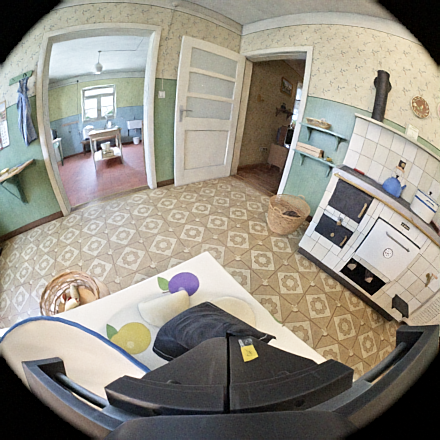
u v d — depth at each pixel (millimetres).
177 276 228
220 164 2416
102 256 1006
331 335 637
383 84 499
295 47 990
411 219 439
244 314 183
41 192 961
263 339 84
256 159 3171
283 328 166
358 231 795
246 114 2352
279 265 1170
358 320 677
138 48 1859
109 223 1337
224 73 1562
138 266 1013
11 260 544
